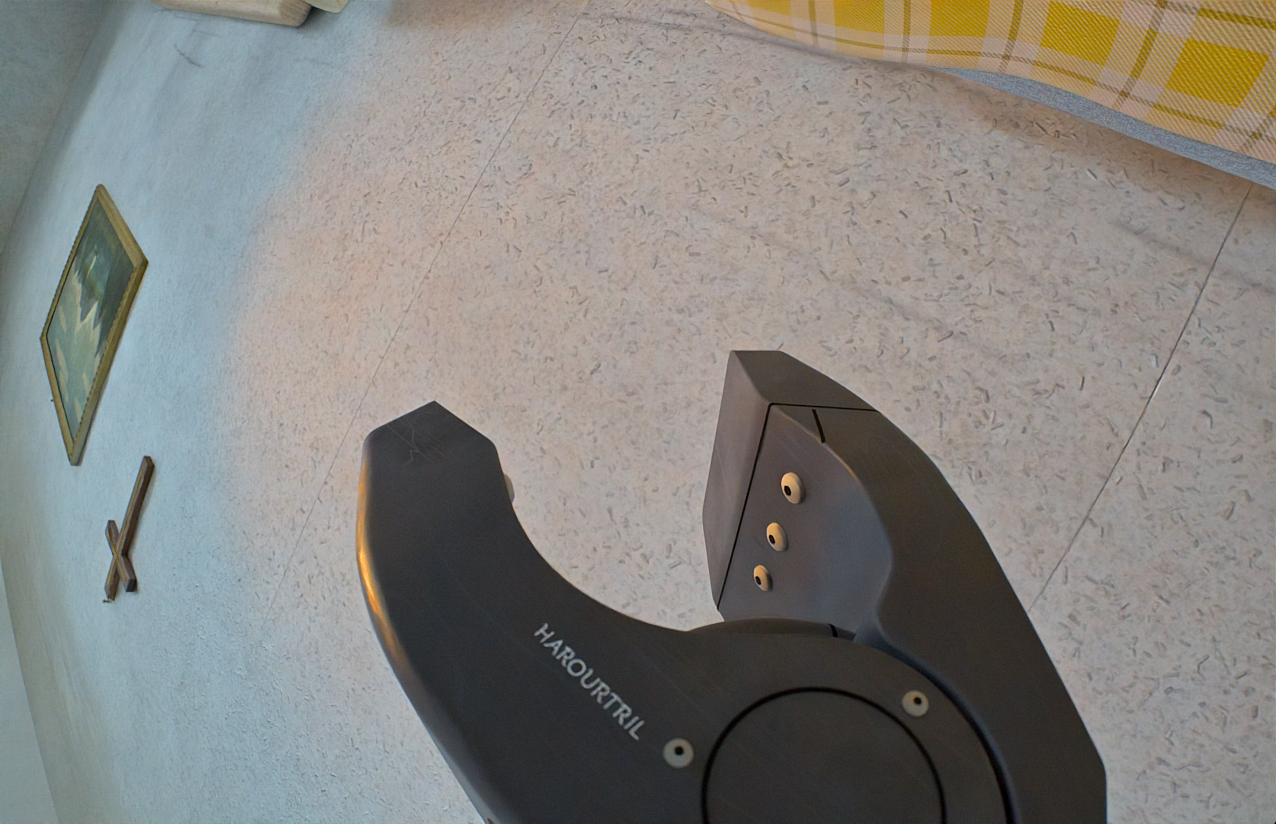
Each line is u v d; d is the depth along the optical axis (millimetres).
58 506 1029
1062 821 54
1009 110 333
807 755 62
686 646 72
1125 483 276
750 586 142
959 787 58
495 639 72
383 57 670
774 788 59
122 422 886
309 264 655
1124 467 278
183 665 676
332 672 530
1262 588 235
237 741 596
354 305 597
